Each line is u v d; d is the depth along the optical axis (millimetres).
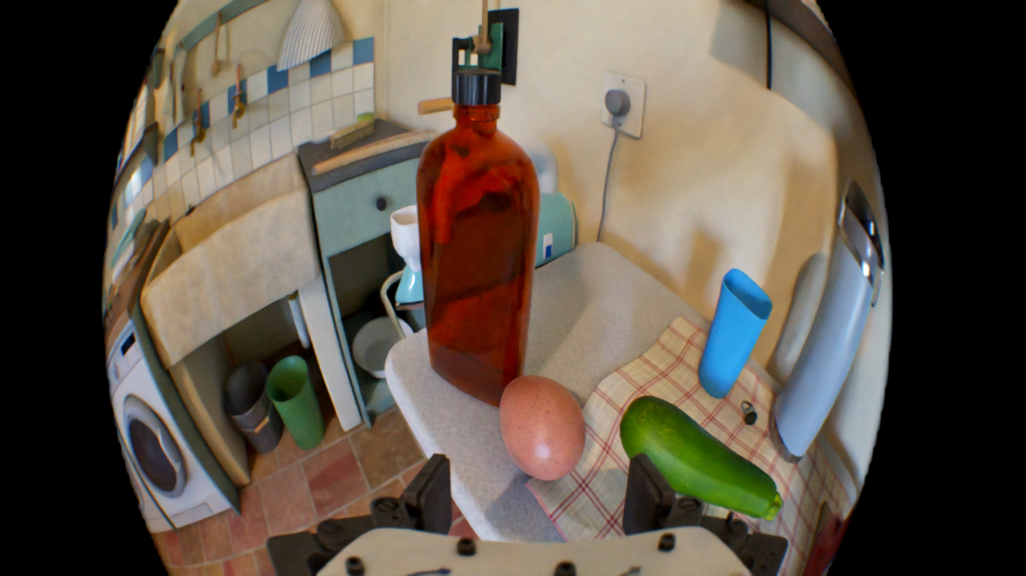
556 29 519
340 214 828
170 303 475
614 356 328
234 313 682
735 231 371
